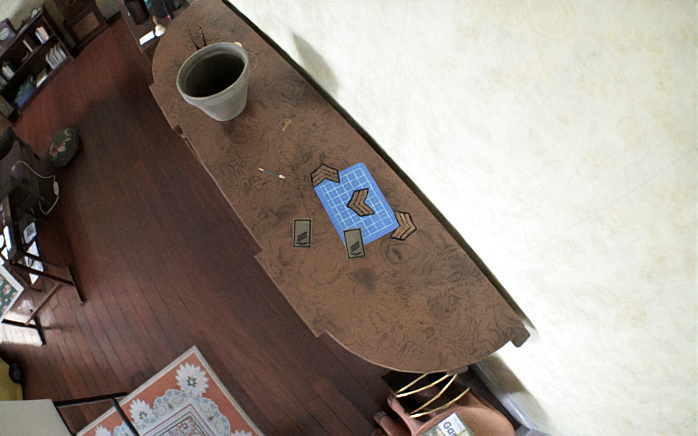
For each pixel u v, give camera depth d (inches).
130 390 73.72
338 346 80.54
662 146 13.15
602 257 22.85
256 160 45.46
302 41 44.28
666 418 20.47
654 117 12.73
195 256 86.01
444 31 23.21
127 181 91.97
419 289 40.96
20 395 64.11
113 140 96.33
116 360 76.01
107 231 87.12
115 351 76.79
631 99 13.60
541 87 19.28
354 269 41.53
